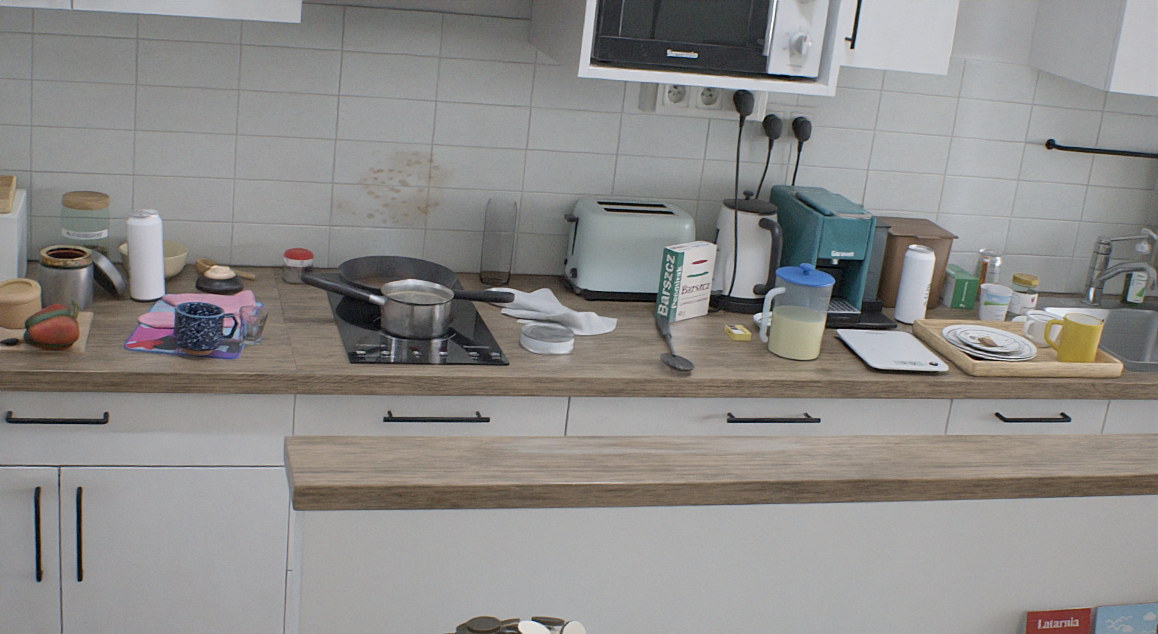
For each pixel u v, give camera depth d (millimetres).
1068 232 3549
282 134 2973
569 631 1471
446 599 1612
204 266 2930
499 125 3086
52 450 2456
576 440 1718
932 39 2925
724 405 2792
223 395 2504
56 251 2700
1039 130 3432
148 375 2437
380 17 2945
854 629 1776
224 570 2614
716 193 3269
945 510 1752
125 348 2521
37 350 2456
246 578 2631
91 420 2420
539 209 3173
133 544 2552
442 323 2746
